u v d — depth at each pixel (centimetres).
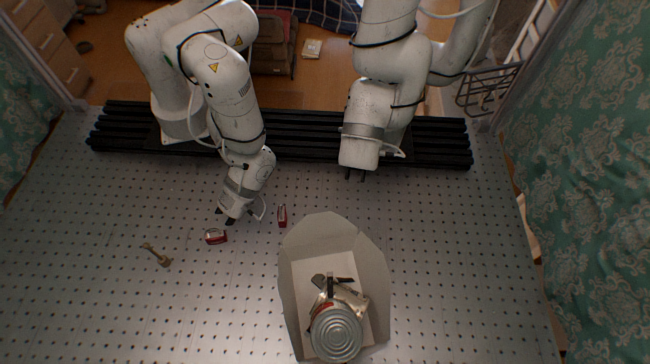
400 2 46.2
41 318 68.5
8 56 80.8
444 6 280.7
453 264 76.5
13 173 83.3
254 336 67.7
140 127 89.7
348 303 62.4
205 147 86.0
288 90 225.2
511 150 91.1
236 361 65.3
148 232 78.7
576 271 64.5
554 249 73.6
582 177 64.9
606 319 59.3
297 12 265.5
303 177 87.6
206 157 90.1
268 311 70.3
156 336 67.3
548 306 115.3
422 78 54.3
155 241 77.6
